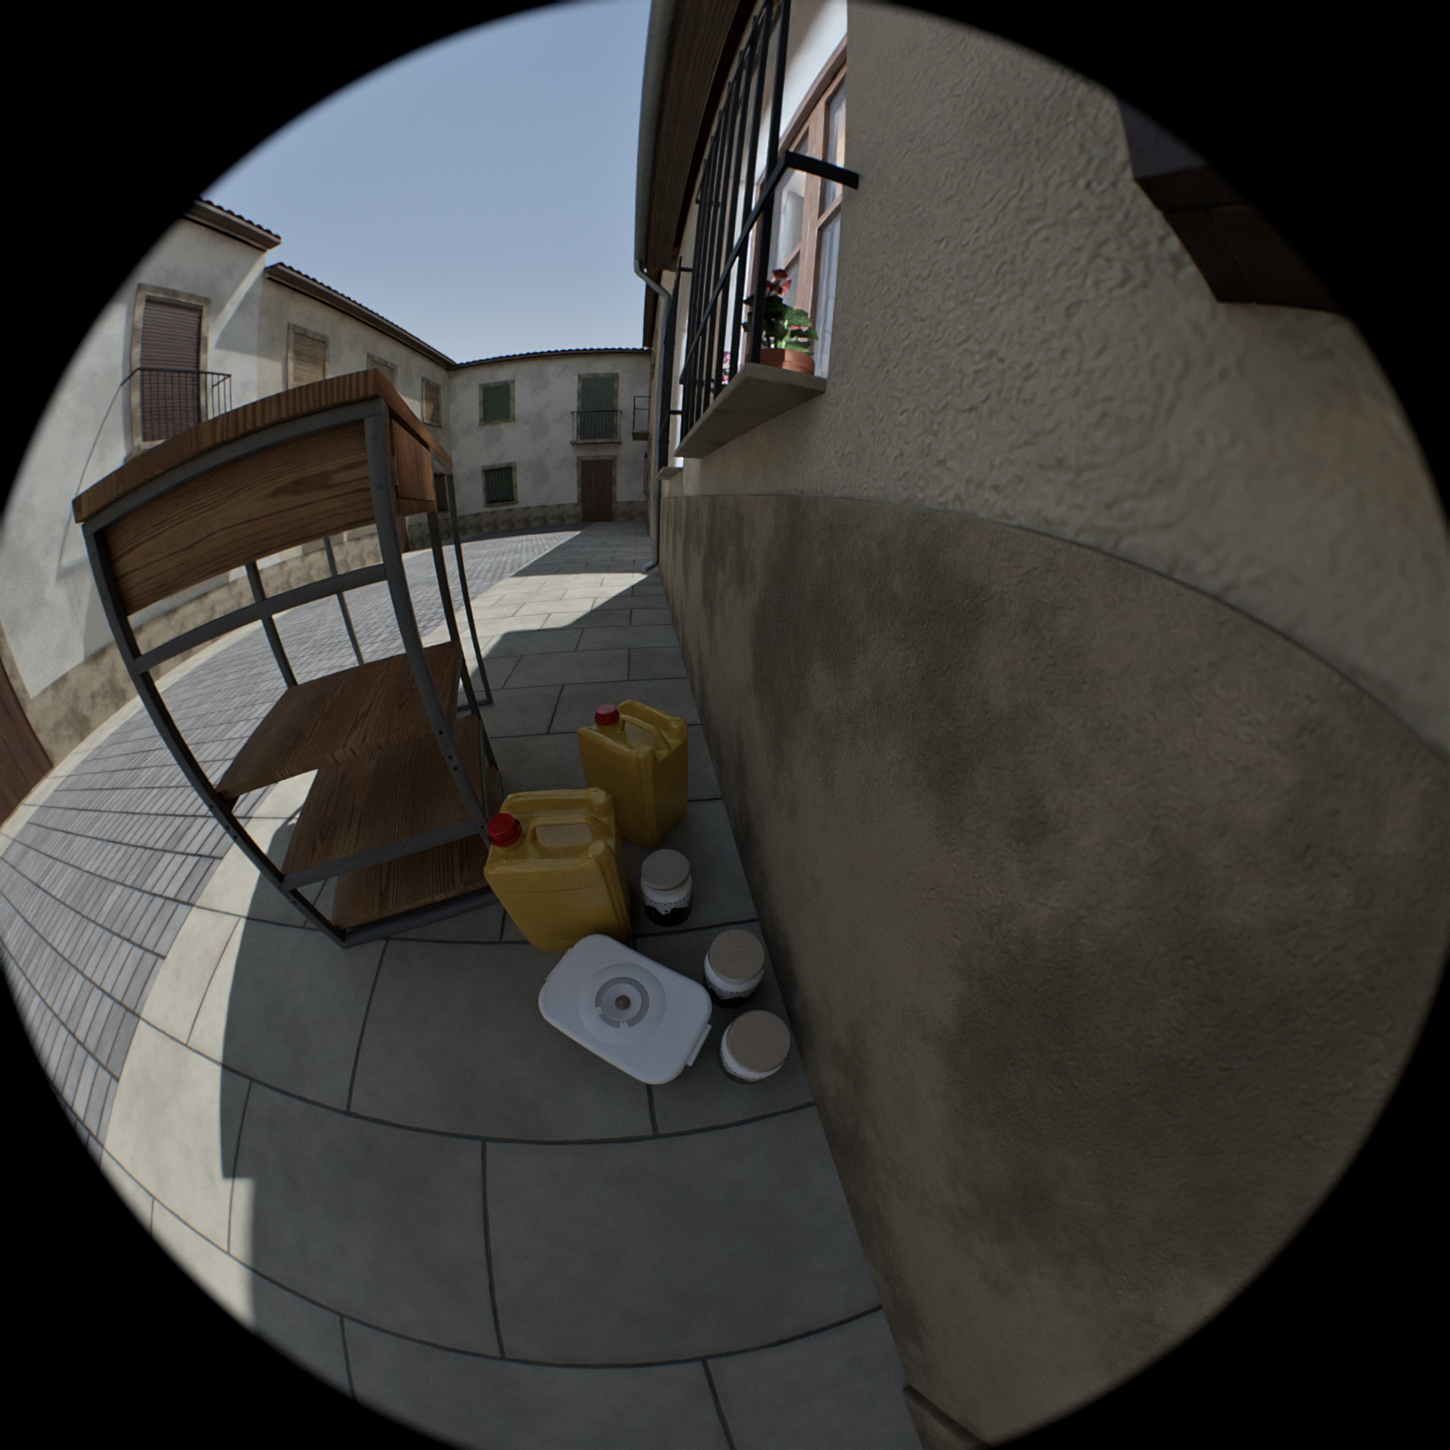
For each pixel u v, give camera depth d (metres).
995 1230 0.106
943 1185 0.176
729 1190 0.350
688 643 1.641
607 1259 0.234
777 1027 0.479
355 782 0.654
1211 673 0.077
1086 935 0.133
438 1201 0.237
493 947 0.657
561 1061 0.501
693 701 1.562
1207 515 0.071
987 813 0.212
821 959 0.469
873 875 0.349
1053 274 0.075
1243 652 0.062
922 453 0.248
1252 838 0.059
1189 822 0.088
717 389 0.570
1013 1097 0.149
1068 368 0.106
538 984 0.614
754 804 0.766
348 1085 0.333
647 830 0.892
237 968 0.381
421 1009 0.508
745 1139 0.423
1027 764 0.181
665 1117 0.447
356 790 0.636
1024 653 0.177
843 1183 0.344
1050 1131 0.113
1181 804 0.093
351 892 0.610
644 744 0.849
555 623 2.314
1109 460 0.110
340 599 0.891
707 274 0.546
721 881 0.870
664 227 1.406
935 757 0.262
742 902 0.826
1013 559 0.172
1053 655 0.158
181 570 0.160
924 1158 0.211
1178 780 0.094
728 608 0.873
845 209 0.188
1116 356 0.076
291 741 0.426
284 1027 0.351
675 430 2.423
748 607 0.713
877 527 0.297
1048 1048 0.138
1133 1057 0.086
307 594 0.294
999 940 0.193
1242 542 0.059
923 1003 0.260
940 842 0.257
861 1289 0.192
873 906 0.348
